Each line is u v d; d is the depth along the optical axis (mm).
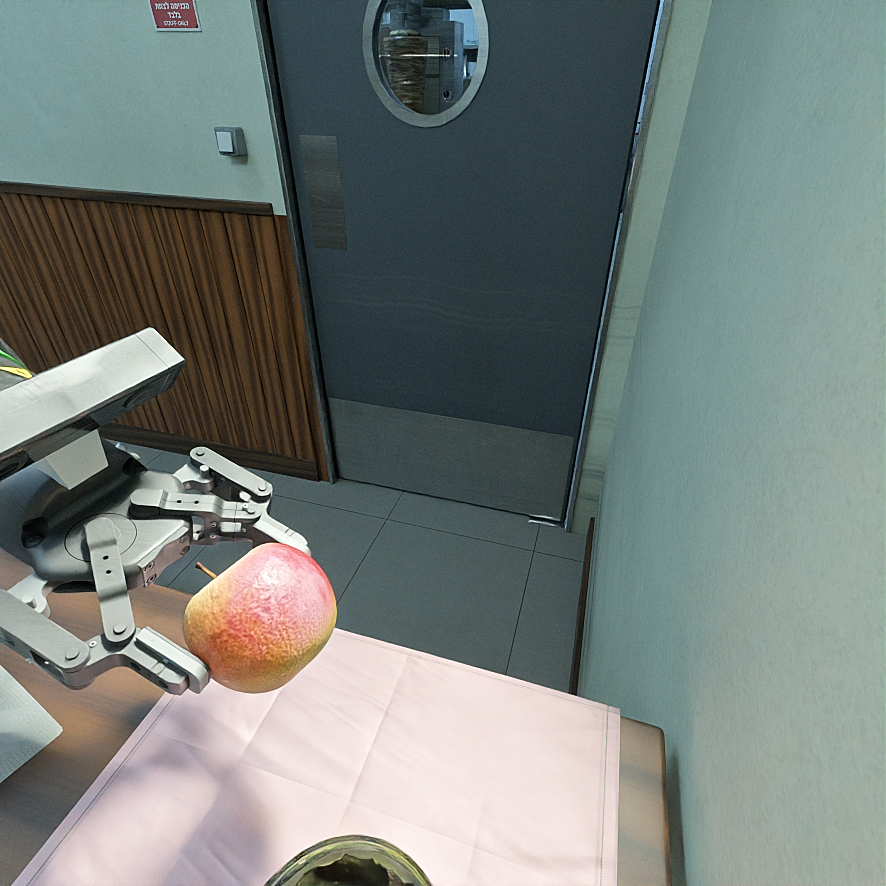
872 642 183
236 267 1848
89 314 2185
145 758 368
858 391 221
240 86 1529
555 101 1350
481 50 1335
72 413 243
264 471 2387
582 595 1672
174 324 2075
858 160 265
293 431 2202
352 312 1856
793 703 231
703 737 339
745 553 319
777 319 337
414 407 2001
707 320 553
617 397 1703
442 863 319
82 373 254
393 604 1775
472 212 1553
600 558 1391
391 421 2070
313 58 1461
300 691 407
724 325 475
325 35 1423
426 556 1956
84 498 291
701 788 328
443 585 1843
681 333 708
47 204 1942
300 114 1549
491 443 1985
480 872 316
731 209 538
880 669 177
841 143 290
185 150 1683
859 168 262
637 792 352
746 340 397
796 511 259
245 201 1699
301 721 388
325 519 2123
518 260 1589
